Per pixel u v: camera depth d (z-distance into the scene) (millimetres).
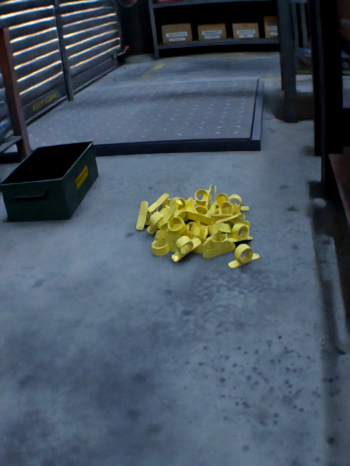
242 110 1842
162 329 817
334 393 631
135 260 1027
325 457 532
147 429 621
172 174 1434
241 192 1269
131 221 1191
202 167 1457
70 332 832
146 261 1019
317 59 1289
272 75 2684
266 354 730
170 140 1594
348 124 1439
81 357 770
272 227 1085
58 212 1236
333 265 921
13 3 2056
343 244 984
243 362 721
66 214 1236
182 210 1123
